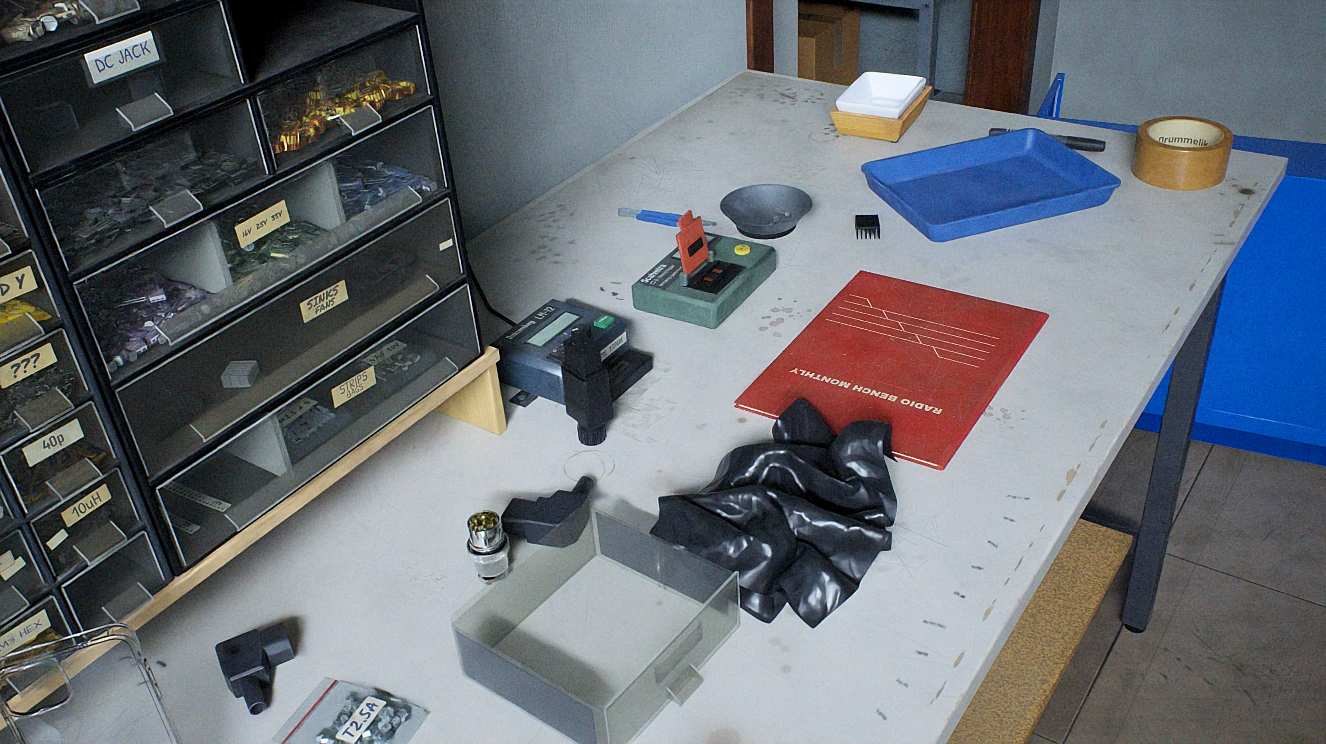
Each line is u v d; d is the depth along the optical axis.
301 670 0.879
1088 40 3.053
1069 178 1.434
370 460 1.081
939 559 0.929
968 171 1.471
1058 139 1.510
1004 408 1.081
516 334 1.155
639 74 1.647
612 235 1.406
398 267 0.976
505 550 0.919
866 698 0.823
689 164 1.553
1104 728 1.705
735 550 0.884
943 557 0.931
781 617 0.890
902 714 0.810
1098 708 1.734
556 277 1.333
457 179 1.405
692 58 1.743
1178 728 1.698
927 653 0.853
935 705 0.815
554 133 1.530
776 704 0.824
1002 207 1.388
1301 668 1.771
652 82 1.677
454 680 0.861
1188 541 2.000
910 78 1.612
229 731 0.838
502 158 1.461
